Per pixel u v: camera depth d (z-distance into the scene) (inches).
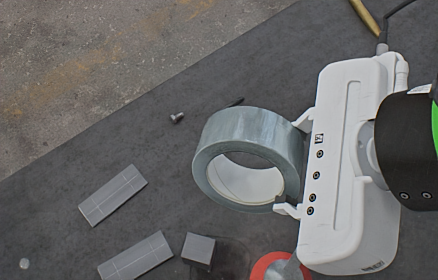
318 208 19.60
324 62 36.46
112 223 32.23
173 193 32.86
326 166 20.20
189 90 36.07
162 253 31.06
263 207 23.03
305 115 22.73
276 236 31.31
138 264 30.85
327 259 18.19
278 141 21.26
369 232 17.72
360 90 20.64
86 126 70.48
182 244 31.42
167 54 74.85
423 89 17.41
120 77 73.59
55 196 33.21
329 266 18.56
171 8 78.44
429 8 37.96
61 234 32.10
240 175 24.22
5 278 31.12
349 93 21.13
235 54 37.16
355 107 20.58
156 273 30.75
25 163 68.58
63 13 79.18
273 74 36.26
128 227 32.06
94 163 34.07
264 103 35.30
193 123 34.94
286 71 36.31
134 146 34.44
